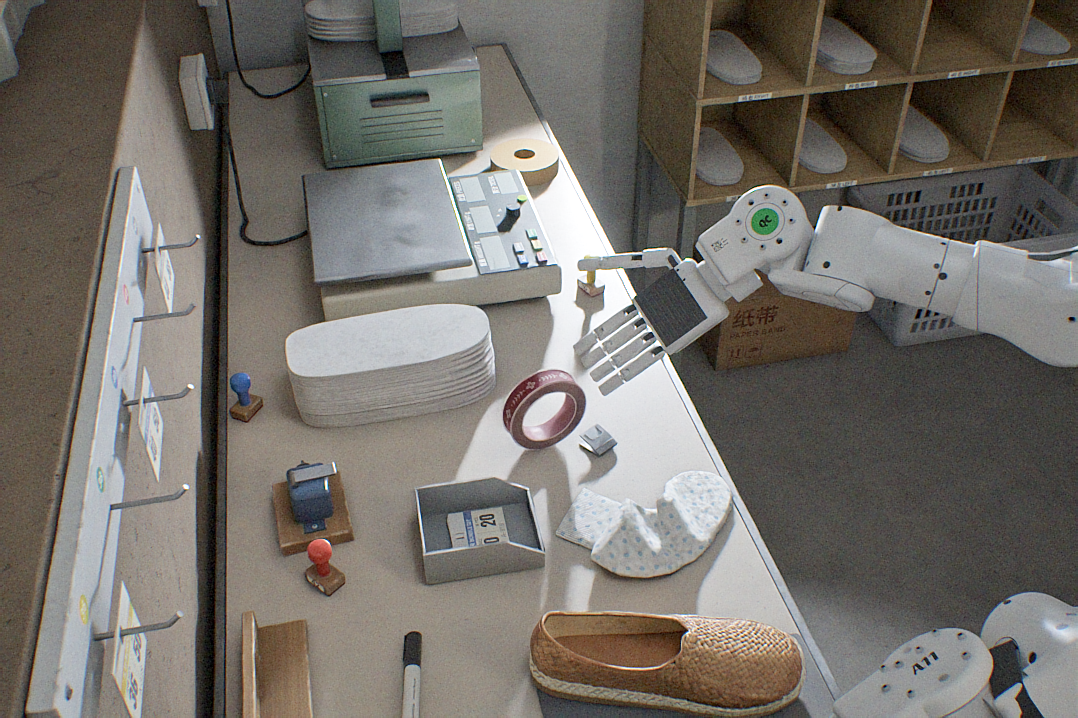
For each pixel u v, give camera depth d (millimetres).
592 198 2590
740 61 2172
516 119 1983
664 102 2278
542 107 2408
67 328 793
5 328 795
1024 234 2924
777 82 2132
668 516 1158
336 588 1119
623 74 2401
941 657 724
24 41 1229
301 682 1021
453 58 1790
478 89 1796
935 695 693
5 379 747
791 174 2240
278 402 1361
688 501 1206
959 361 2630
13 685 552
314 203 1564
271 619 1094
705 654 971
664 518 1159
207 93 1566
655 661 1020
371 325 1340
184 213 1388
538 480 1245
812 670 1034
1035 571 2111
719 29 2352
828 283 1085
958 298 1059
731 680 968
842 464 2353
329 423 1316
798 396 2535
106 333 796
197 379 1288
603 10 2296
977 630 2003
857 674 1931
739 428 2450
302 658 1042
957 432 2429
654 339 1195
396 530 1187
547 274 1486
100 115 1075
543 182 1792
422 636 1075
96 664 631
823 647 1977
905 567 2123
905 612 2037
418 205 1556
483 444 1295
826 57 2174
